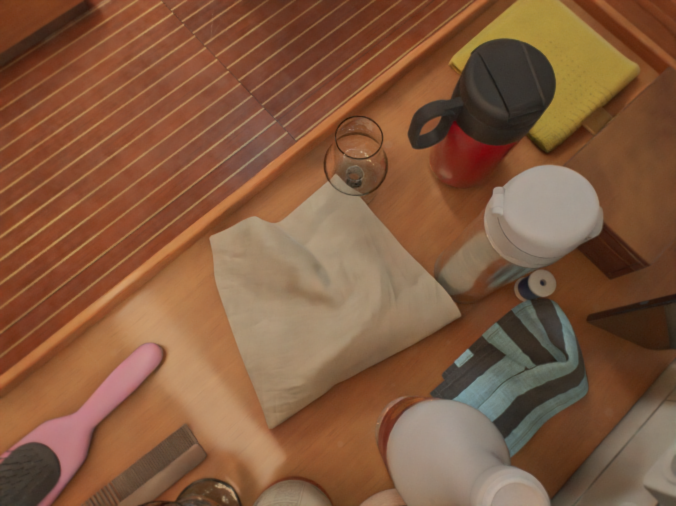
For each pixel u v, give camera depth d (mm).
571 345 464
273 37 1475
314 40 1478
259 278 494
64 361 486
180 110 1401
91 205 1319
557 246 302
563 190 306
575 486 462
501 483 208
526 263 333
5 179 1329
